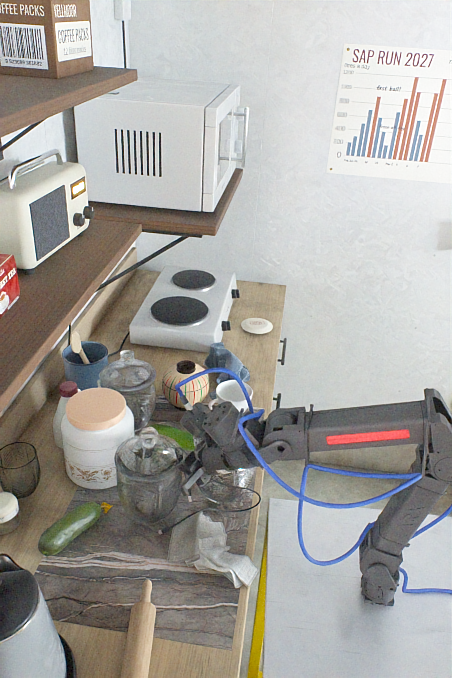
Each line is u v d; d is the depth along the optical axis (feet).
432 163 6.259
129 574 3.448
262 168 6.557
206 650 3.076
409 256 6.831
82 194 3.896
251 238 7.003
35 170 3.653
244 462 3.033
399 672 3.088
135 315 5.729
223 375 5.085
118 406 3.924
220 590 3.387
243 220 6.902
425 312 7.165
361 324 7.378
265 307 6.539
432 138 6.131
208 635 3.144
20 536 3.651
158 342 5.606
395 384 7.761
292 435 2.883
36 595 2.523
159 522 3.799
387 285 7.057
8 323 2.983
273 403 8.217
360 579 3.576
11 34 3.115
